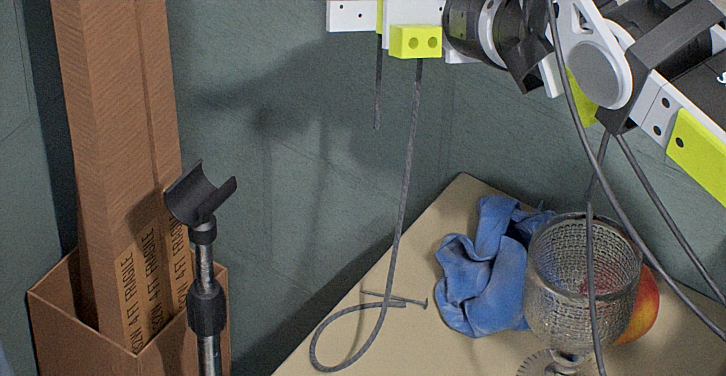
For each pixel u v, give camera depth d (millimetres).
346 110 1722
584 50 1075
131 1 1608
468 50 1224
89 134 1659
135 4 1615
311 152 1796
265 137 1826
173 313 1942
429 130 1668
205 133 1885
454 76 1602
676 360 1528
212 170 1919
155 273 1874
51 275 1952
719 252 1539
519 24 1148
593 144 1550
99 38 1584
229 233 1974
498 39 1172
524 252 1535
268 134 1820
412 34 1208
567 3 1072
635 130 1510
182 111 1885
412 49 1211
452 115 1636
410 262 1594
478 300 1519
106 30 1588
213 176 1925
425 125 1667
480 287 1541
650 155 1517
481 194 1650
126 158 1714
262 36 1730
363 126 1722
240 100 1813
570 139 1563
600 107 1094
